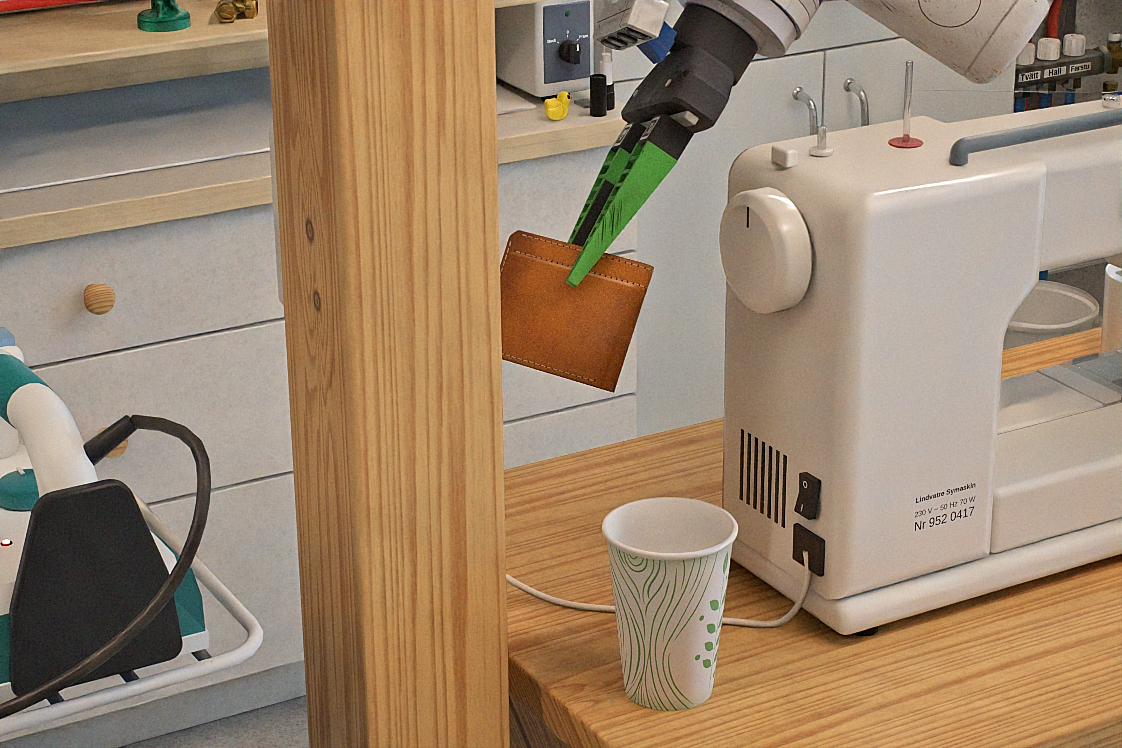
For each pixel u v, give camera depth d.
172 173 2.549
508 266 1.622
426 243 1.268
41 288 2.472
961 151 1.402
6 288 2.452
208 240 2.551
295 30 1.245
